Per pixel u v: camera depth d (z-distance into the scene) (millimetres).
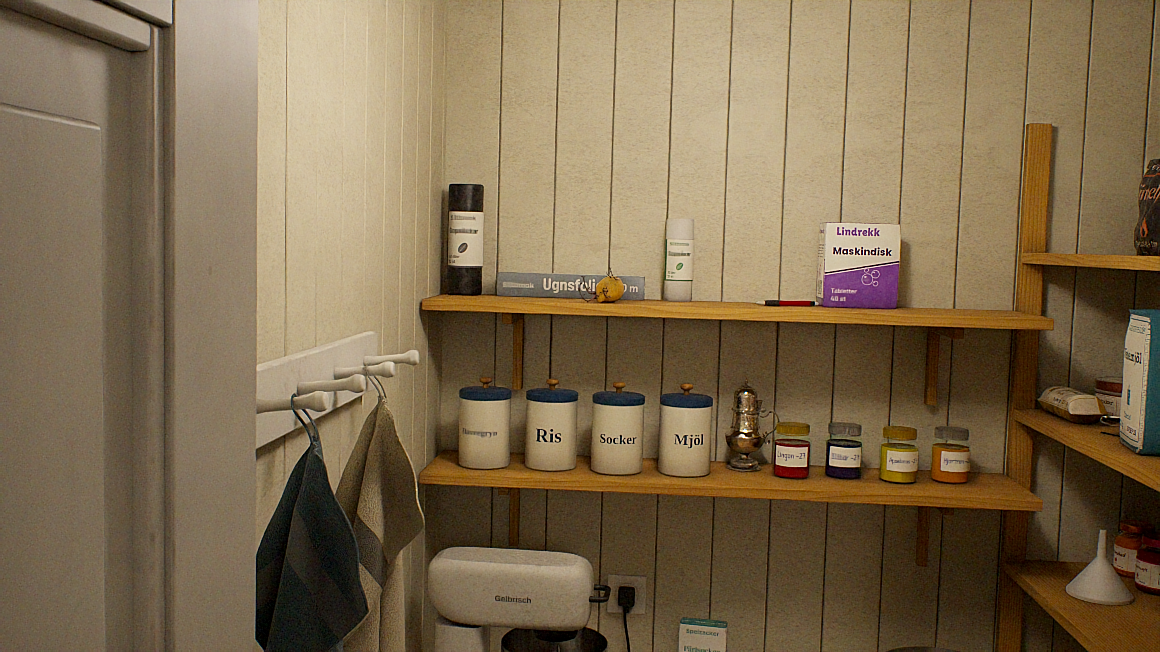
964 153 2239
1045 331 2253
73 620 457
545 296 2260
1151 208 2054
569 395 2168
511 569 1980
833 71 2248
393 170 1879
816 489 2074
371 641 1469
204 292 559
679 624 2362
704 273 2301
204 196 555
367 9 1685
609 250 2317
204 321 560
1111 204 2223
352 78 1614
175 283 525
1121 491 2268
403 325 1990
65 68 448
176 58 518
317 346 1490
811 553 2327
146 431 516
